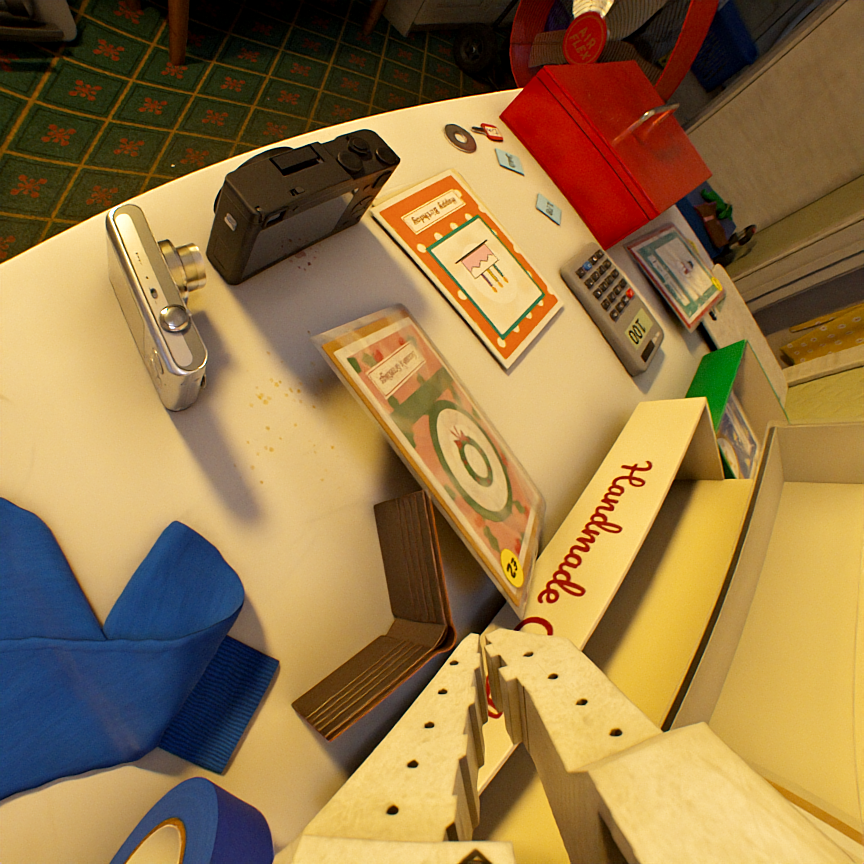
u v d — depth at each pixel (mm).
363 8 1556
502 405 334
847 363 614
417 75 1566
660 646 265
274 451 259
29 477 202
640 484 289
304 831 58
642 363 401
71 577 193
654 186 393
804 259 1176
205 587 218
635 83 461
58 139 944
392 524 256
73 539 206
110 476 220
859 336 1260
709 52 3132
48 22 954
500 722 203
